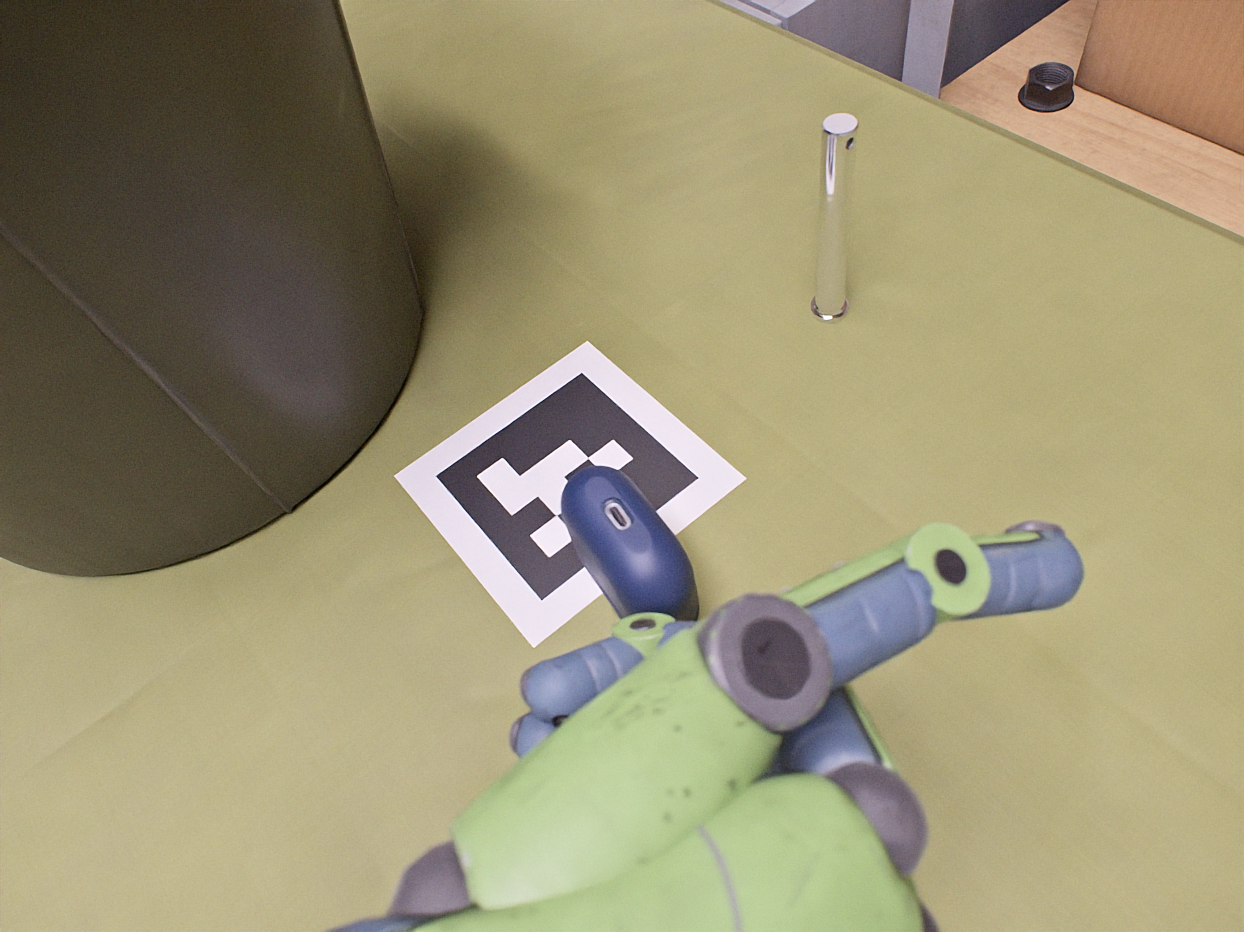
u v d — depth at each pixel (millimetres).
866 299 363
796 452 326
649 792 112
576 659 182
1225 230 355
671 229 405
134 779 293
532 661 295
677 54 485
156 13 204
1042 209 377
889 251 376
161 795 288
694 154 433
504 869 106
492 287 401
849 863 114
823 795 120
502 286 401
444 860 111
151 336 249
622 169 435
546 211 426
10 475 265
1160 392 317
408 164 465
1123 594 277
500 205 434
